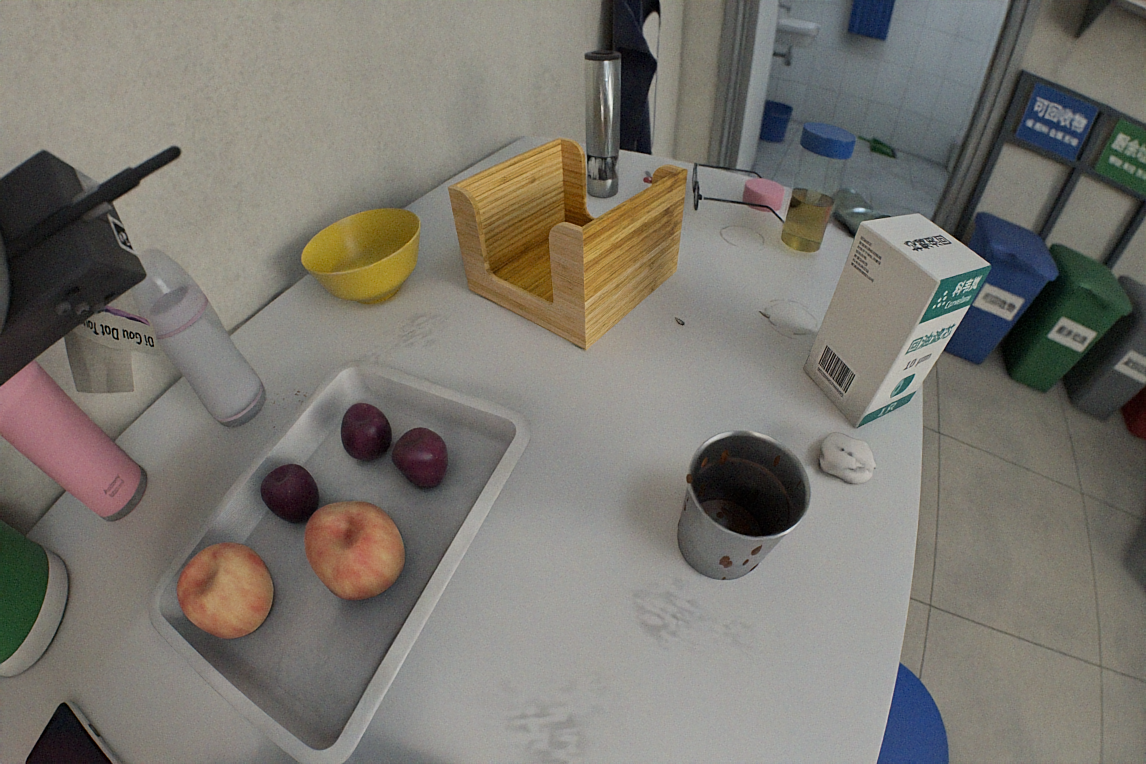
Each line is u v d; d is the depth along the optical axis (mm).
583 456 396
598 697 270
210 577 258
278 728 223
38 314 114
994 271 1222
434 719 260
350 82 556
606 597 316
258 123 467
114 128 320
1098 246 1167
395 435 412
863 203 649
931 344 345
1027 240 1180
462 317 522
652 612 307
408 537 346
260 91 450
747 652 285
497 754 246
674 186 464
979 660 832
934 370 1468
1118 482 1093
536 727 258
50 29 223
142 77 322
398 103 647
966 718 751
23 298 105
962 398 1377
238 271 525
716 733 251
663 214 474
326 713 256
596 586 322
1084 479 1120
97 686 241
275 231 554
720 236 631
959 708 770
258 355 494
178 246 438
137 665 259
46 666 241
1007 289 1231
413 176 742
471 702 268
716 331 497
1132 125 851
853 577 313
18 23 197
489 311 527
